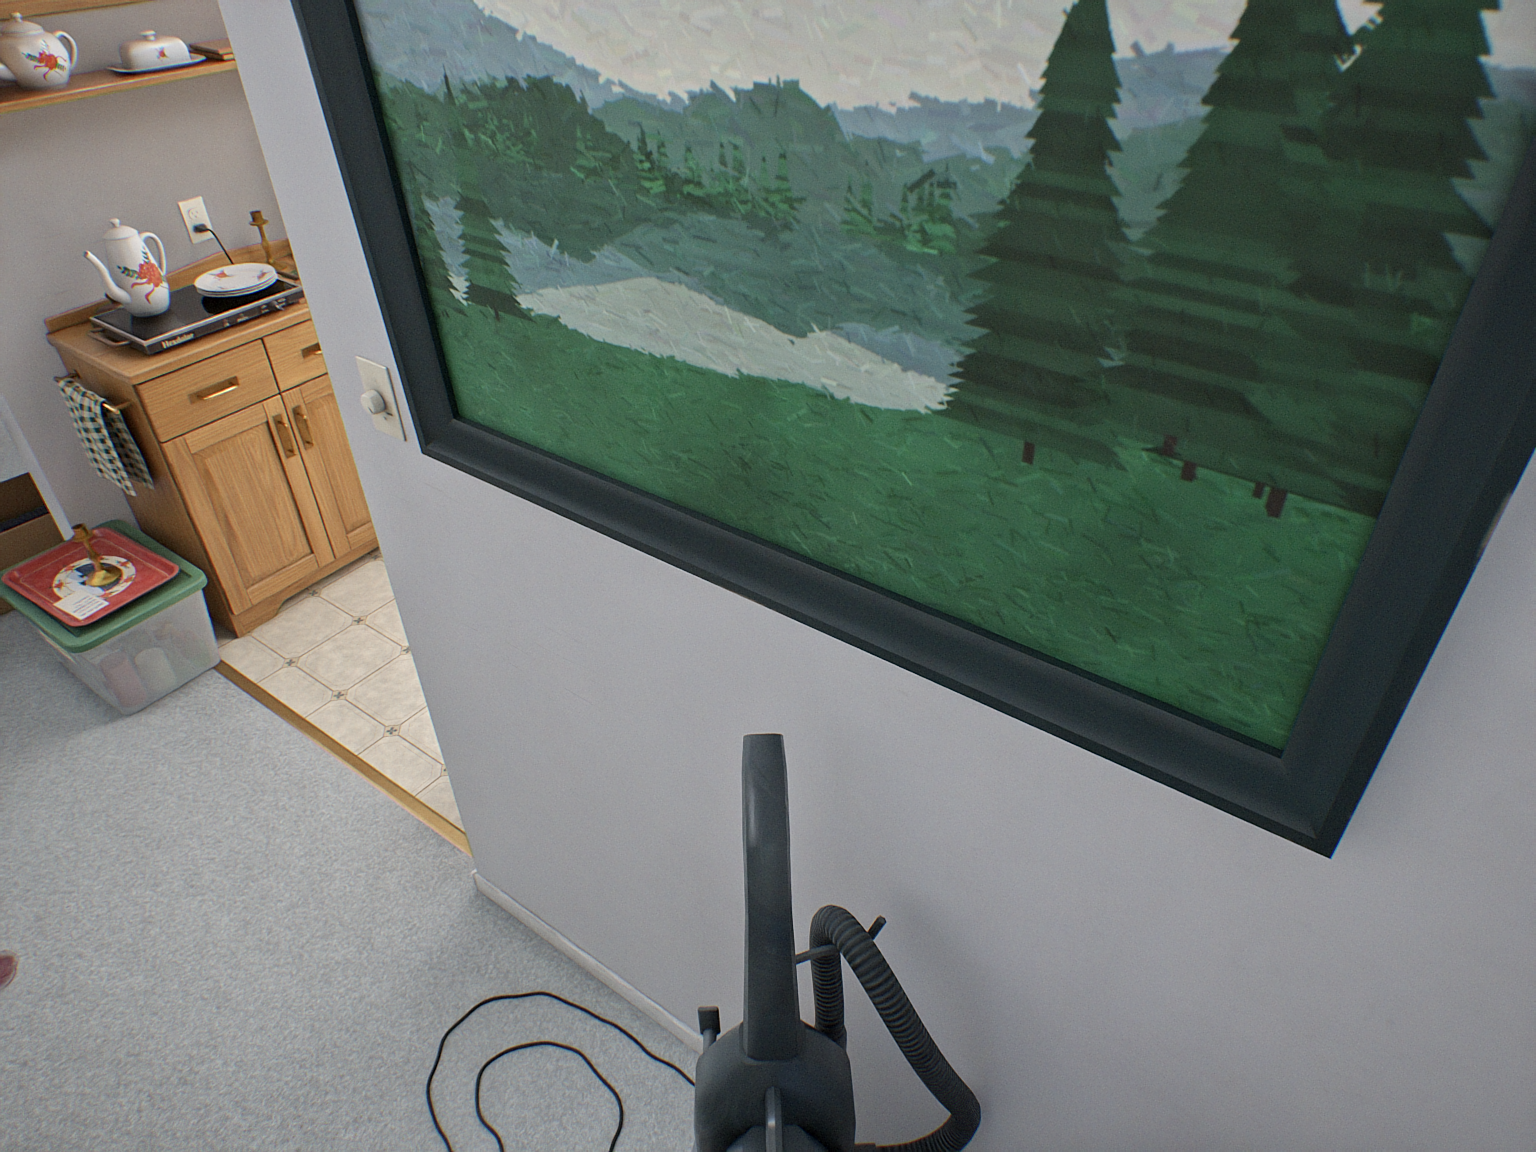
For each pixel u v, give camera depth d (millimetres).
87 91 2359
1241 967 993
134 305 2563
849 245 818
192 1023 2006
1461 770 759
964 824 1140
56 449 2765
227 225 2922
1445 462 617
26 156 2483
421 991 2051
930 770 1129
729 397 995
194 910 2215
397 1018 2005
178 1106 1876
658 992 1933
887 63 718
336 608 3058
